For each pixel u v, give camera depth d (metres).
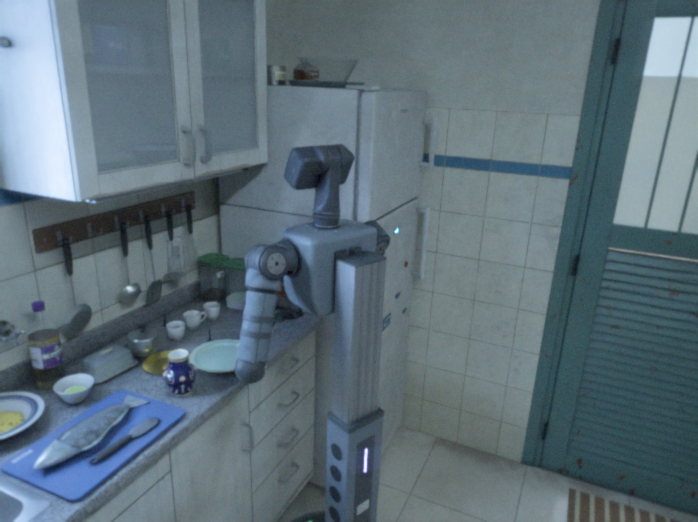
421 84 2.266
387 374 2.382
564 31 1.983
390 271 2.172
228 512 1.691
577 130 2.056
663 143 1.952
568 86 2.029
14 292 1.452
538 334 2.353
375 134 1.779
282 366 1.857
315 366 2.148
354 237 1.380
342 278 1.324
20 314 1.479
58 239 1.532
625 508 2.312
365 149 1.787
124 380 1.556
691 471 2.247
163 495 1.378
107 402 1.433
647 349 2.182
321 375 2.148
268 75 1.973
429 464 2.542
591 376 2.323
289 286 1.411
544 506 2.312
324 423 2.215
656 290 2.116
